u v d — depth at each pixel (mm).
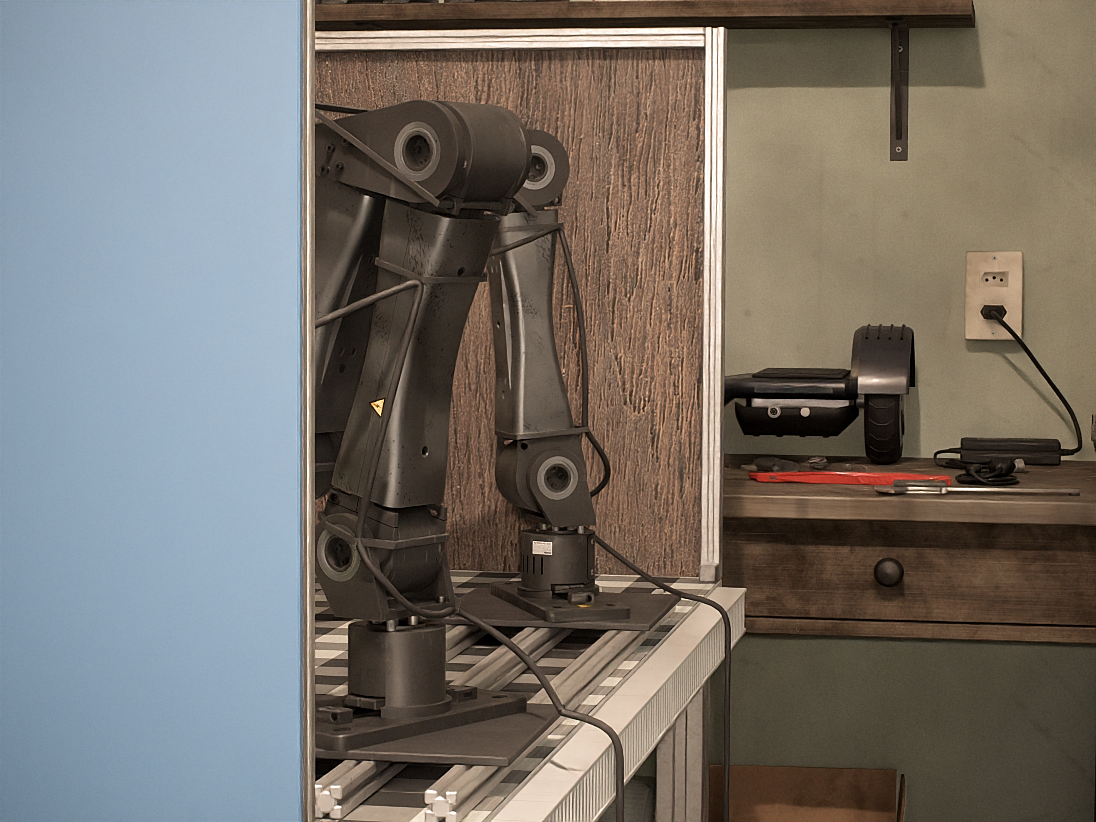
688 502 2673
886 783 3371
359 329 1718
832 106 3530
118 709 1169
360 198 1667
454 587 2587
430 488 1696
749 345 3569
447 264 1647
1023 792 3538
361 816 1551
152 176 1151
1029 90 3481
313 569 1172
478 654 2166
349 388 1736
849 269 3539
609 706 1942
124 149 1153
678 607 2452
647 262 2666
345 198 1674
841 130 3529
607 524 2690
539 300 2219
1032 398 3505
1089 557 2962
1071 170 3477
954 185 3506
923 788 3563
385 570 1675
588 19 3403
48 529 1170
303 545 1156
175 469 1157
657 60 2652
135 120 1151
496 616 2202
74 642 1171
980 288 3470
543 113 2677
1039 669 3525
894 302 3530
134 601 1165
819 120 3534
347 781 1554
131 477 1161
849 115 3526
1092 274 3481
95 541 1166
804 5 3331
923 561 2996
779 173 3548
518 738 1660
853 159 3529
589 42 2644
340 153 1662
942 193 3510
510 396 2229
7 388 1170
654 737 2018
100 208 1157
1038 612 2976
